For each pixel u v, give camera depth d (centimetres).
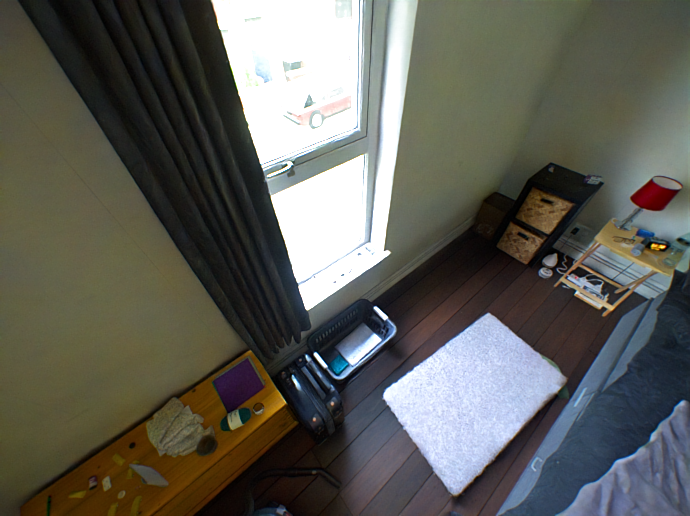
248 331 136.9
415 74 118.6
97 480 117.4
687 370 134.5
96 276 83.4
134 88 54.1
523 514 106.5
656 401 125.8
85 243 76.4
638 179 205.6
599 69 193.0
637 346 157.6
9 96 53.6
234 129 73.0
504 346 206.2
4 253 66.7
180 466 120.1
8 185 60.5
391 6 106.8
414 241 226.8
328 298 188.4
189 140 65.9
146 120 57.7
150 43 51.5
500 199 276.3
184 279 104.3
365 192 170.6
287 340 158.8
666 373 133.8
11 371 83.7
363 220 187.9
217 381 142.5
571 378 195.2
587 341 212.7
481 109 171.4
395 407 179.8
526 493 135.5
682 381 131.4
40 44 52.3
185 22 52.6
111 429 126.8
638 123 191.5
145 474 108.5
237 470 153.2
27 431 99.4
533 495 112.7
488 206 264.4
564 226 218.9
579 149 223.6
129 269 88.6
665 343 142.9
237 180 78.1
